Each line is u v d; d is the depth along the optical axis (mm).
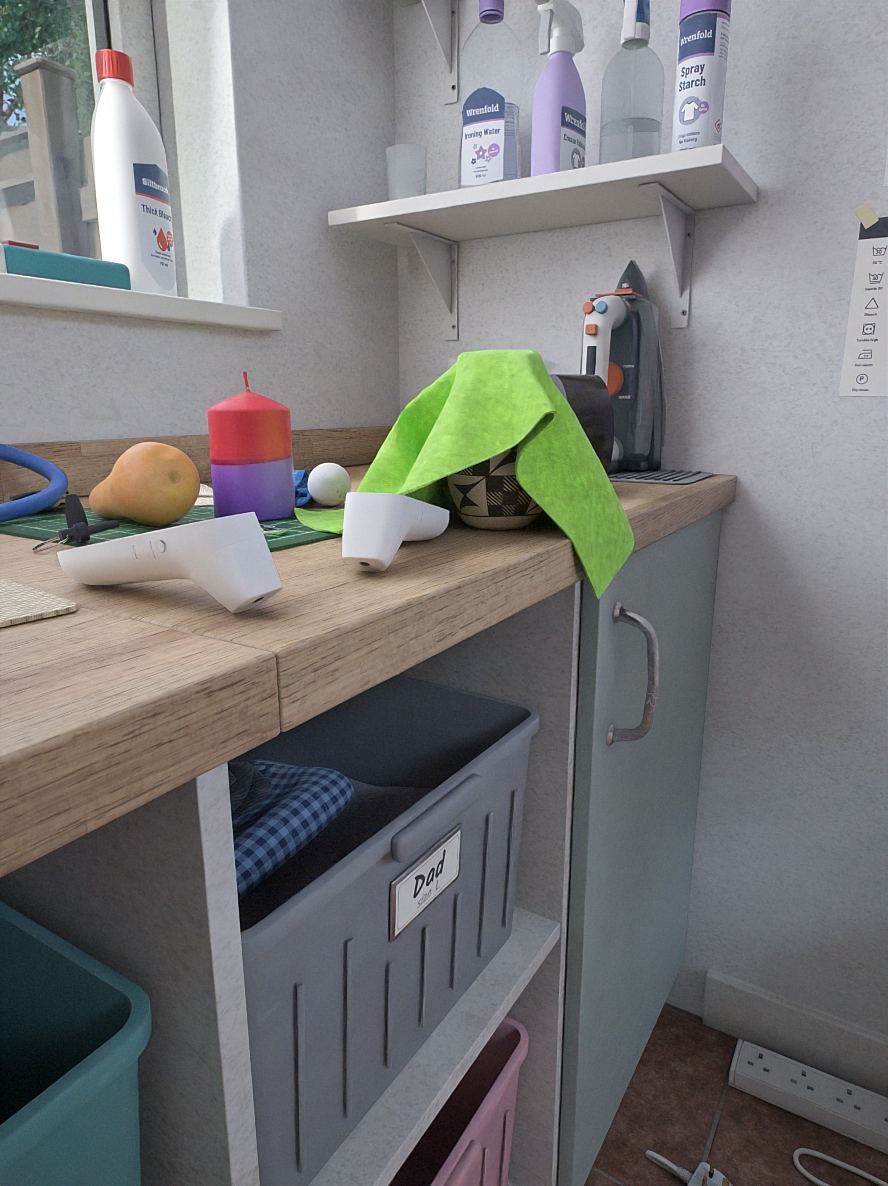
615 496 605
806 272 962
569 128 969
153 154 897
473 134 1040
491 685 752
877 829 1050
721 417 1051
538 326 1166
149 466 577
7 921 420
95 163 877
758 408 1023
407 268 1269
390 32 1191
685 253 1028
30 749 228
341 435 1179
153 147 896
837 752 1058
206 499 752
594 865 766
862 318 938
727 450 1055
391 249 1259
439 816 536
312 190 1090
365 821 740
